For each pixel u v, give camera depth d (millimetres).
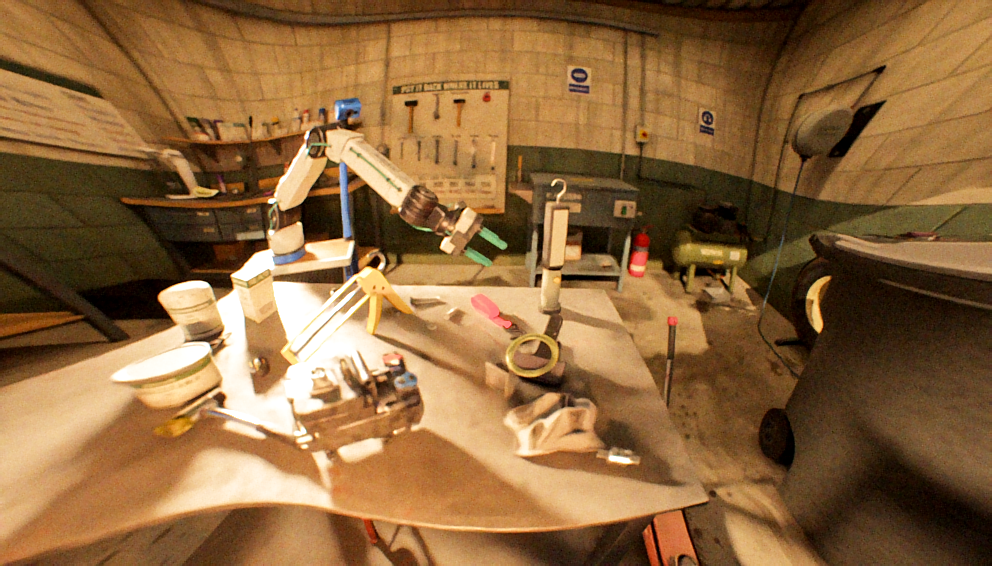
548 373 641
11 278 1929
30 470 413
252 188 2440
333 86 2503
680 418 1592
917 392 737
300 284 976
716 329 2394
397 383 456
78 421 468
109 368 568
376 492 397
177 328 692
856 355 856
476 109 2713
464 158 2898
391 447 482
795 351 2059
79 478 395
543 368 640
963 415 687
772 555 937
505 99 2684
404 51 2430
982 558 723
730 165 2950
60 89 2096
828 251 960
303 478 388
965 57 1683
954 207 1610
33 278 1654
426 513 379
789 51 2383
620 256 3362
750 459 1264
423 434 517
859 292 869
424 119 2724
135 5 2243
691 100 2673
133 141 2284
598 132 2847
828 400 929
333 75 2453
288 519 806
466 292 977
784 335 2274
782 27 2382
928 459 727
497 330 810
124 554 938
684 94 2650
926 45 1784
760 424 1375
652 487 419
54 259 2014
